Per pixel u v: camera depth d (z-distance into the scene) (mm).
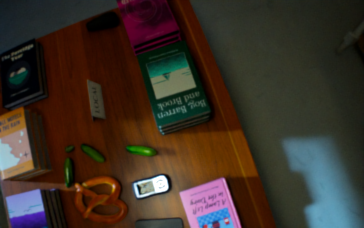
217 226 709
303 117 1579
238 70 1690
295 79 1646
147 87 763
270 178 1503
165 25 809
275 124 1582
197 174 804
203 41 918
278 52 1703
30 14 1967
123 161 831
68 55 948
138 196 773
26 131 759
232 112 845
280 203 1460
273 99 1623
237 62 1704
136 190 778
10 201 703
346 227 1378
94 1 1931
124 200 800
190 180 801
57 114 890
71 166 819
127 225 779
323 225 1399
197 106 737
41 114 896
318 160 1503
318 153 1514
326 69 1647
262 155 1542
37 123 844
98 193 811
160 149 832
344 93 1595
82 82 914
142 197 772
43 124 885
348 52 1667
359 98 1577
